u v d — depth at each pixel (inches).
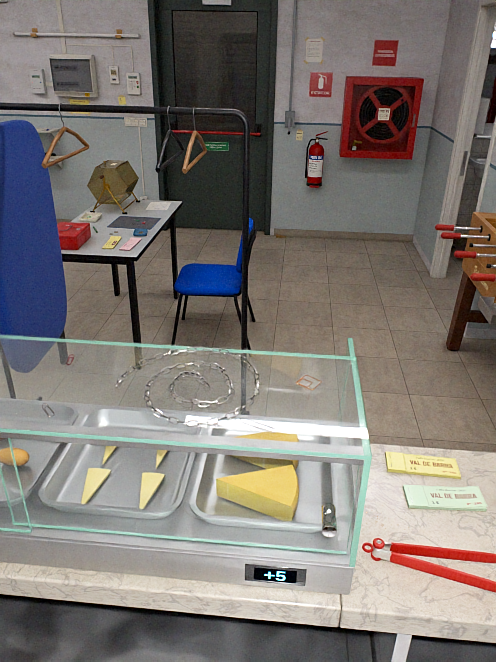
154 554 27.83
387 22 185.04
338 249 208.69
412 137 192.93
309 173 204.87
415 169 206.15
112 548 27.92
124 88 202.68
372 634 36.20
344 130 194.00
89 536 28.07
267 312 157.73
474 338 145.55
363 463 23.84
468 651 33.42
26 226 84.69
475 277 92.68
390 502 33.73
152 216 140.48
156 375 28.80
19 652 34.47
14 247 81.47
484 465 36.90
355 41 188.54
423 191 204.60
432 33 185.28
